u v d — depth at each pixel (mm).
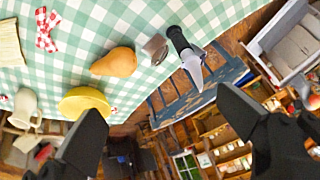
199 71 141
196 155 2166
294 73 784
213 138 2036
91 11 95
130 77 264
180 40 171
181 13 174
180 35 179
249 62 1635
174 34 184
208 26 223
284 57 1217
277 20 848
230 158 1680
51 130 569
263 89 1696
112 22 131
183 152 2354
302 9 623
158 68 283
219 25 229
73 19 84
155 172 2936
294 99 1388
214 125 2080
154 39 202
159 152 2844
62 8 57
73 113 200
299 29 1081
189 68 151
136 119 2153
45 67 97
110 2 102
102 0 92
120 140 3014
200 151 2289
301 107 1253
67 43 105
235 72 288
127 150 2532
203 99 335
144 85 318
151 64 212
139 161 3206
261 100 1687
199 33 233
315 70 1103
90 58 160
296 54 1114
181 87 1790
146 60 242
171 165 2473
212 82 328
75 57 136
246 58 1586
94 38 135
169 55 259
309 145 1173
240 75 279
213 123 2099
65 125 699
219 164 1620
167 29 193
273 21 858
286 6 692
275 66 1577
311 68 978
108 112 265
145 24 165
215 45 312
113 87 262
